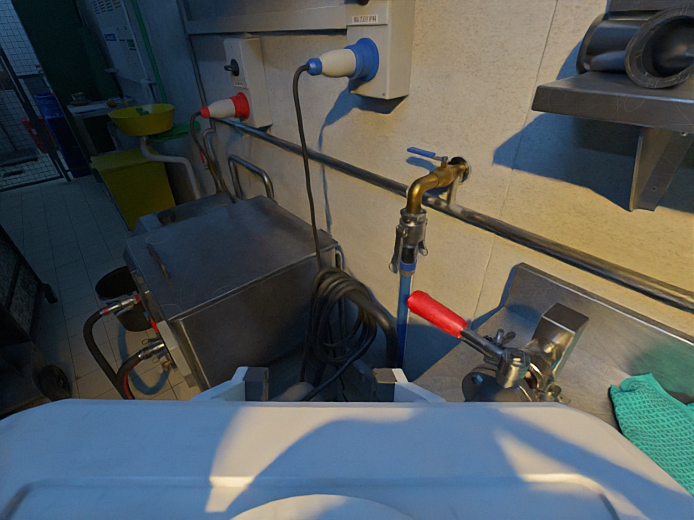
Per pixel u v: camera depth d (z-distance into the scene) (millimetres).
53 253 2635
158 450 94
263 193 1452
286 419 111
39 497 80
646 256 481
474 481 90
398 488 88
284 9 874
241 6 1022
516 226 605
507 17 497
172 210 1374
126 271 1950
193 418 109
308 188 706
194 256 903
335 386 1302
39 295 1994
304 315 979
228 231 1005
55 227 2994
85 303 2127
